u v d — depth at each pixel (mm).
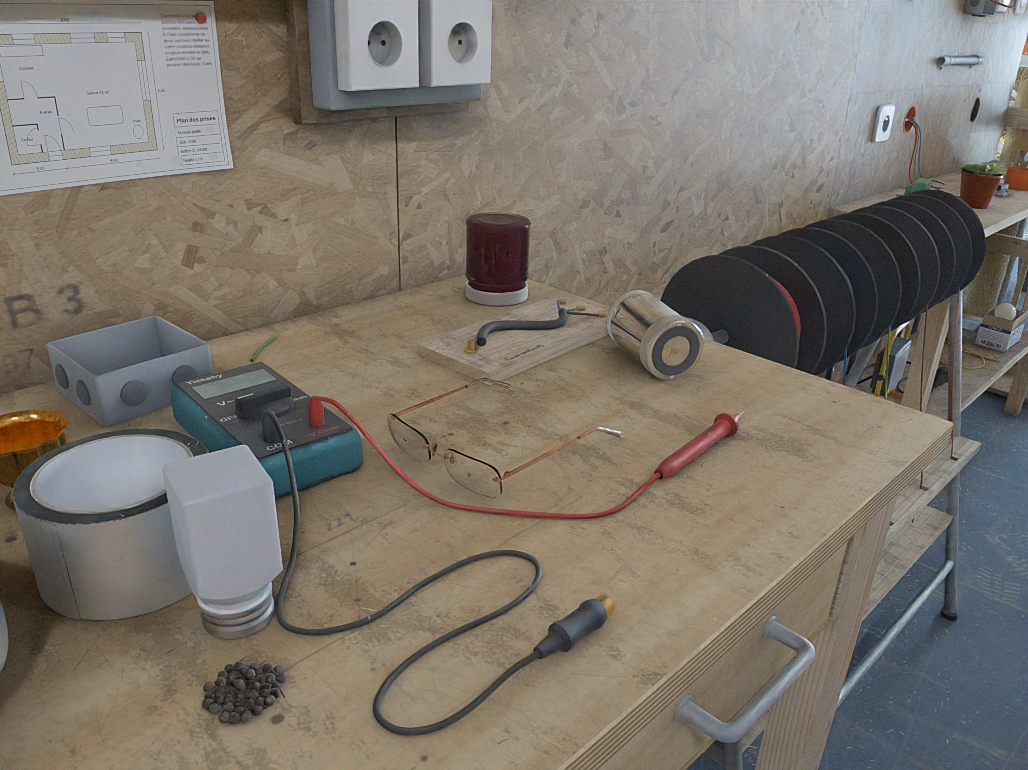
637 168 1241
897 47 1765
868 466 630
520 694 409
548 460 622
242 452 428
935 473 1498
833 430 683
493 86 984
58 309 711
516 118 1028
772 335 989
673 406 714
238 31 744
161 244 759
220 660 422
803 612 642
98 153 691
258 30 757
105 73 674
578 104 1101
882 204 1384
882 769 1391
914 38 1815
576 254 1204
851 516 568
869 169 1868
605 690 413
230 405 608
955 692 1558
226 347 800
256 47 761
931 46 1899
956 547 1706
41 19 628
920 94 1944
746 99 1396
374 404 698
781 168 1565
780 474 614
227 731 381
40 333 707
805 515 565
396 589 479
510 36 977
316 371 756
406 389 727
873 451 652
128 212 727
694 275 1045
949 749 1432
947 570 1690
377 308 916
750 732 1157
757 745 1433
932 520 1667
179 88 722
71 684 402
